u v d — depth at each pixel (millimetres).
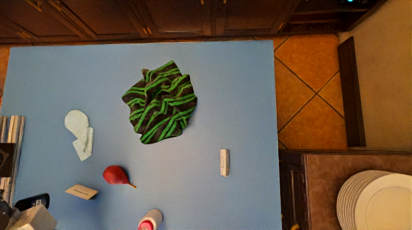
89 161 730
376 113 1127
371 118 1163
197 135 715
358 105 1248
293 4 1082
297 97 1419
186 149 710
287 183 834
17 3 1096
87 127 740
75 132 743
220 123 715
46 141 754
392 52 1027
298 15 1363
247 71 737
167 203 687
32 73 803
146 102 669
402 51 972
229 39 1524
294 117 1400
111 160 724
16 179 741
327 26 1355
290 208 805
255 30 1329
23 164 747
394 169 574
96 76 780
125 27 1312
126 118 744
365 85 1209
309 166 592
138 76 766
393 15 1021
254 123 706
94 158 730
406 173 570
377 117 1120
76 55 800
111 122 746
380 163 579
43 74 798
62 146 747
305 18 1355
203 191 684
